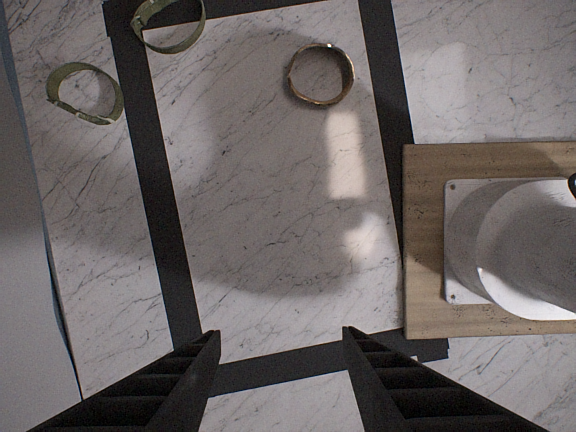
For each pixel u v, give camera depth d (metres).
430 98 0.450
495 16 0.445
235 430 0.468
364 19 0.444
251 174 0.453
